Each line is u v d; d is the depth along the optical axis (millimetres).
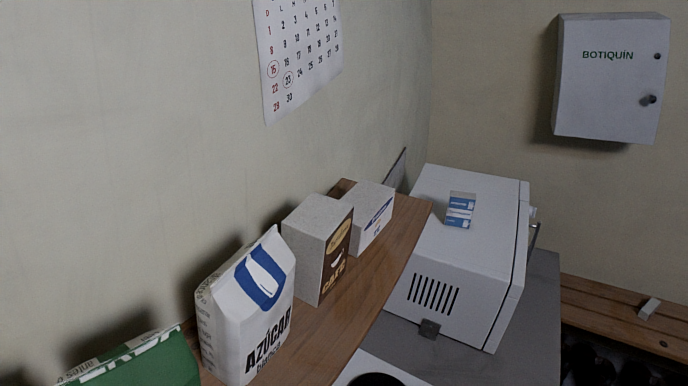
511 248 469
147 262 356
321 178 603
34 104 292
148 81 363
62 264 296
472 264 485
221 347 269
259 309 267
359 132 717
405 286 600
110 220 331
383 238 447
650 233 481
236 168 446
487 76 1083
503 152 1015
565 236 743
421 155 1243
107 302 323
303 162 555
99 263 320
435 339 501
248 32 460
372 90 763
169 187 377
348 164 685
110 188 332
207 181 413
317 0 576
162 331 228
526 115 939
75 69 316
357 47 696
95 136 325
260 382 269
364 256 424
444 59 1245
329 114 612
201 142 407
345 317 327
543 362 318
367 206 462
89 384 188
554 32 841
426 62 1203
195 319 386
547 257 542
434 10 1266
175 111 383
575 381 473
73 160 311
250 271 299
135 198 349
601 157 671
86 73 322
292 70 522
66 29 312
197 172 403
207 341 287
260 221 483
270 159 493
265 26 480
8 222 270
